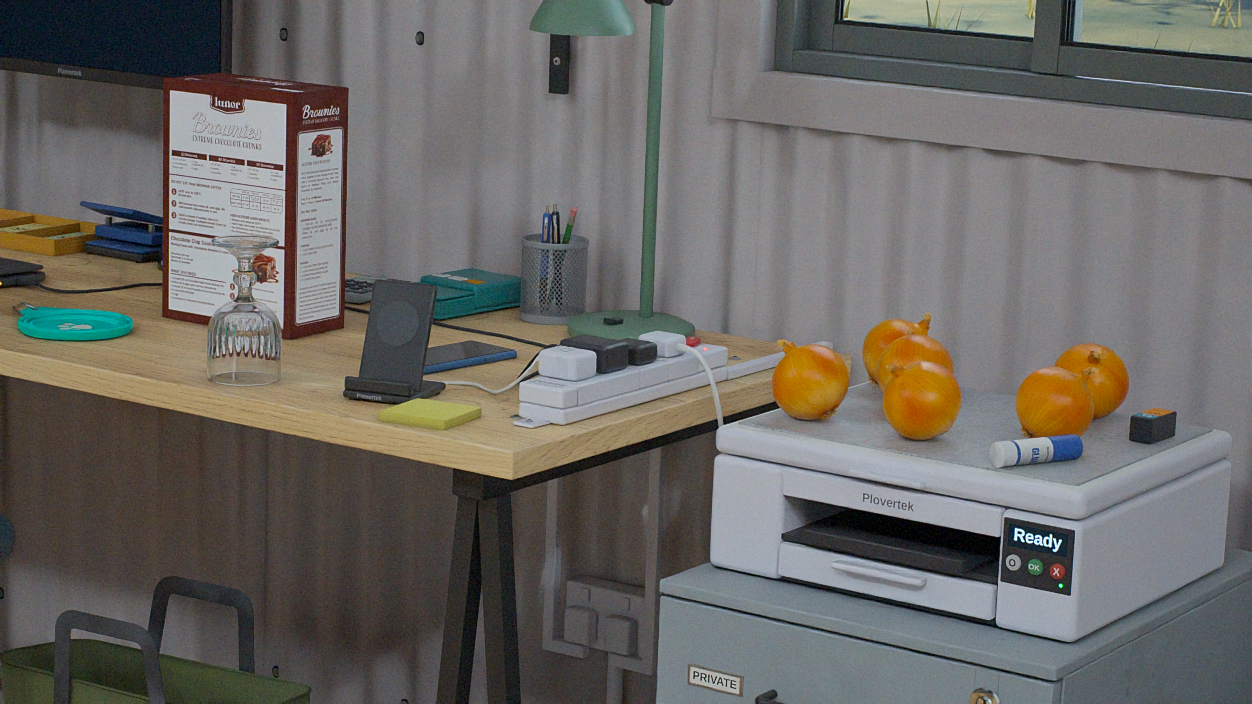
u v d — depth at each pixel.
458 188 3.712
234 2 3.880
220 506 4.019
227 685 3.459
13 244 3.855
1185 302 3.170
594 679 3.704
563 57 3.556
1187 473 2.922
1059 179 3.232
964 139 3.271
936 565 2.799
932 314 3.349
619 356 3.035
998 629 2.795
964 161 3.282
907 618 2.820
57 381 3.182
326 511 3.914
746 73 3.421
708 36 3.459
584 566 3.678
